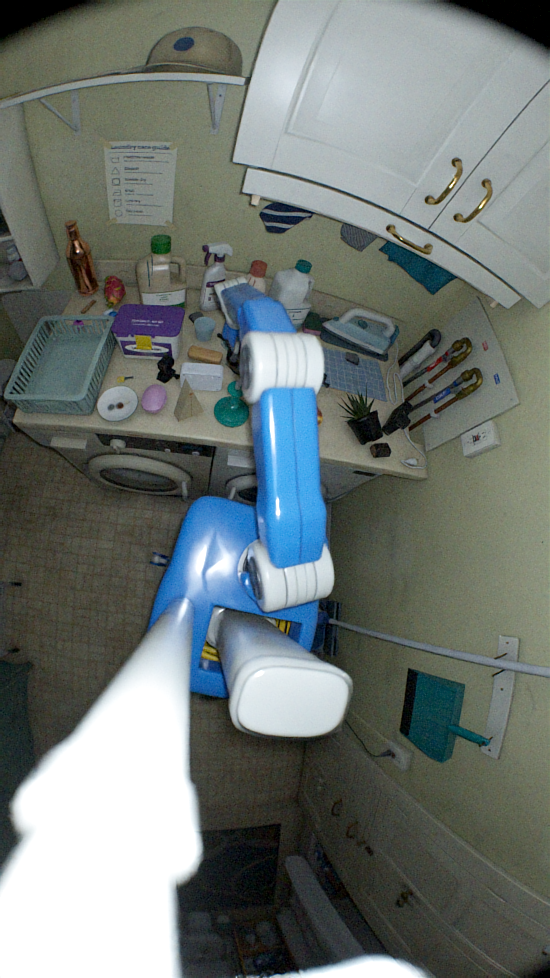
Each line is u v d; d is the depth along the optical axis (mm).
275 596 394
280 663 283
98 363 654
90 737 74
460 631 696
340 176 303
